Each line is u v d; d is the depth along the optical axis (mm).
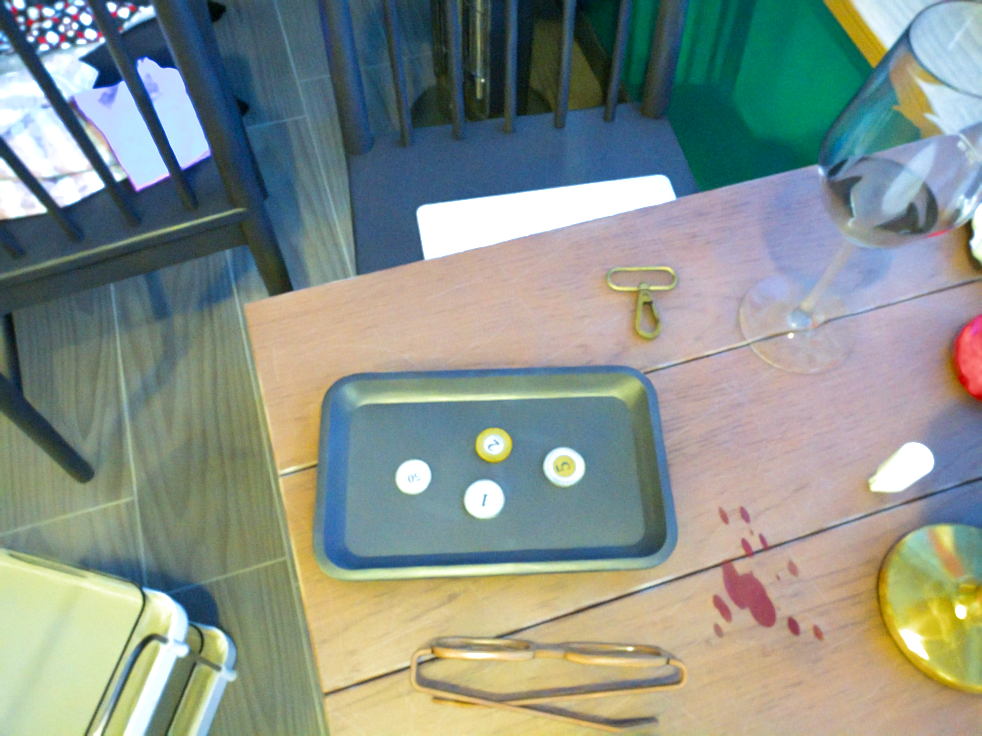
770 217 573
